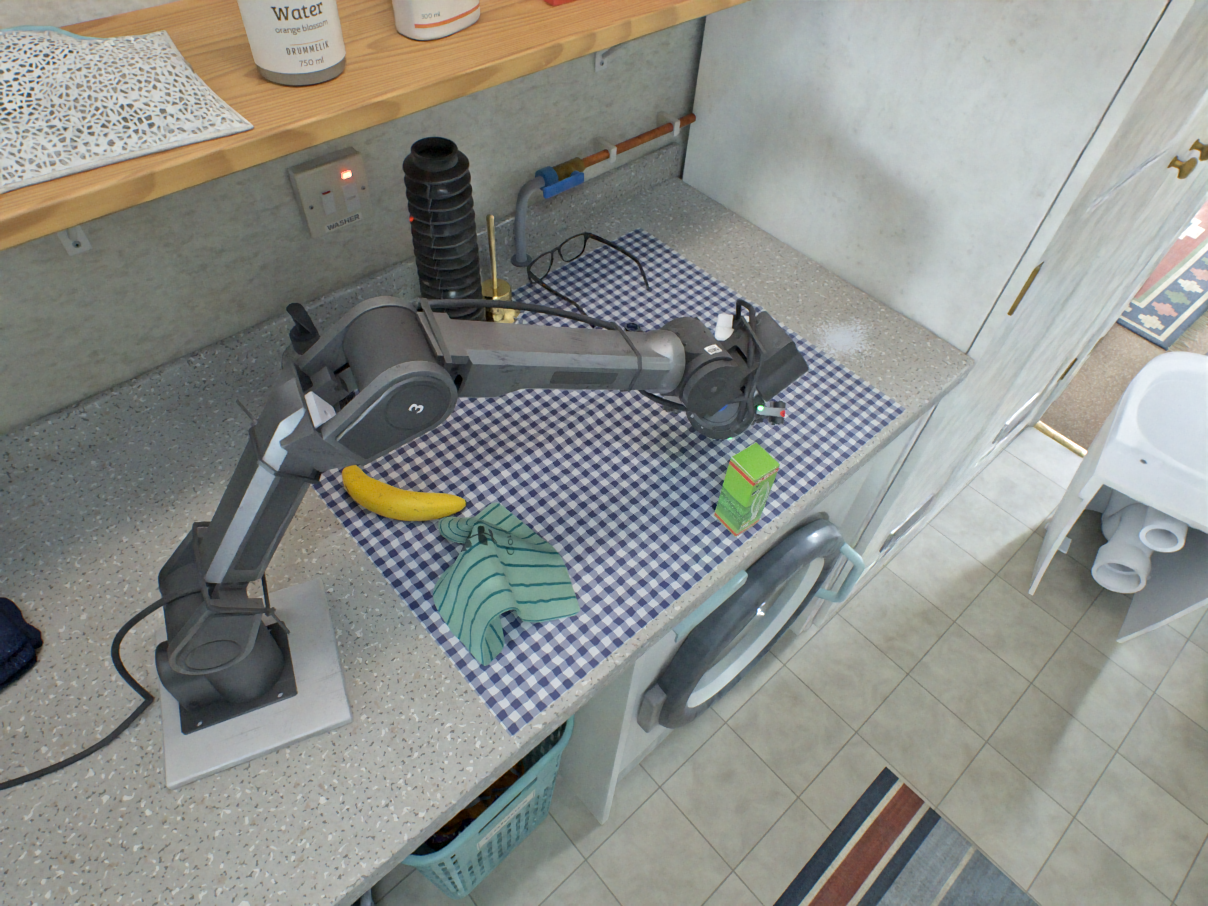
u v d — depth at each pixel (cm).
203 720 68.7
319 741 69.7
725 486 83.1
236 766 67.9
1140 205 122.5
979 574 190.8
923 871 146.4
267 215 88.9
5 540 81.3
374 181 95.9
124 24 66.0
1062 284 122.3
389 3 71.8
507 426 95.3
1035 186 91.2
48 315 79.0
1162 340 253.0
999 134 91.4
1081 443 221.6
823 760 159.3
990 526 200.6
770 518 88.4
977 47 88.5
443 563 82.1
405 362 49.1
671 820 150.2
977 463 195.8
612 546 84.8
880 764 159.4
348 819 65.6
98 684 71.9
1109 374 241.6
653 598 80.9
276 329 97.1
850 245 115.3
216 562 56.7
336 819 65.6
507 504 87.6
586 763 133.3
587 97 111.8
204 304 90.2
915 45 93.6
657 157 128.3
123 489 86.2
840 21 99.3
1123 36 77.7
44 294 77.6
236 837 64.3
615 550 84.5
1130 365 244.9
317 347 53.2
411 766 68.7
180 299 87.8
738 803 152.9
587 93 111.3
